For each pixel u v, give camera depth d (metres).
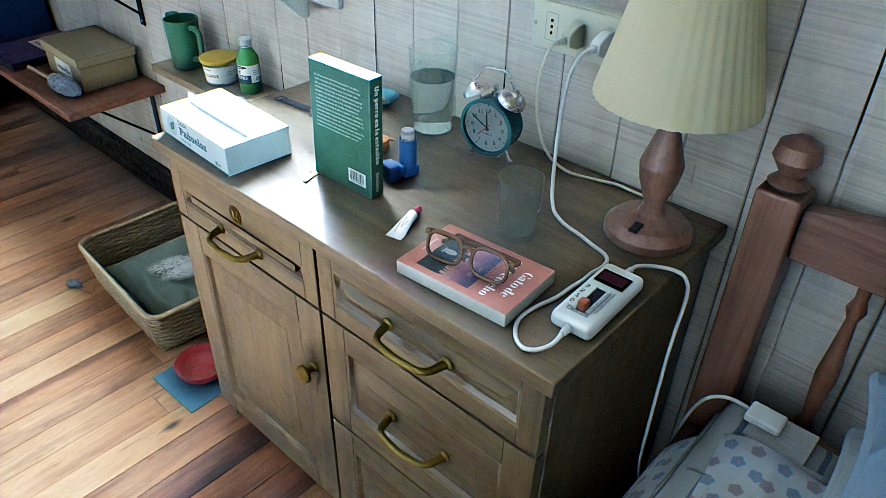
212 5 1.763
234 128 1.149
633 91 0.821
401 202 1.065
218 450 1.570
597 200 1.078
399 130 1.265
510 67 1.198
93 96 2.063
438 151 1.201
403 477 1.145
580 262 0.946
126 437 1.595
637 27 0.807
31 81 2.153
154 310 1.887
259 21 1.651
